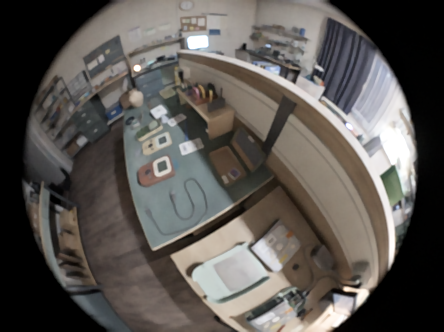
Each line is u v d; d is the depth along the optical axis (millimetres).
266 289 244
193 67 537
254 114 383
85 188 1119
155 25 884
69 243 417
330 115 183
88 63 611
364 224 128
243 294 225
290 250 295
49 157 597
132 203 1096
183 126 569
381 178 115
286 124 290
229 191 413
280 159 381
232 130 557
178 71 621
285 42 1370
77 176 1206
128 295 522
